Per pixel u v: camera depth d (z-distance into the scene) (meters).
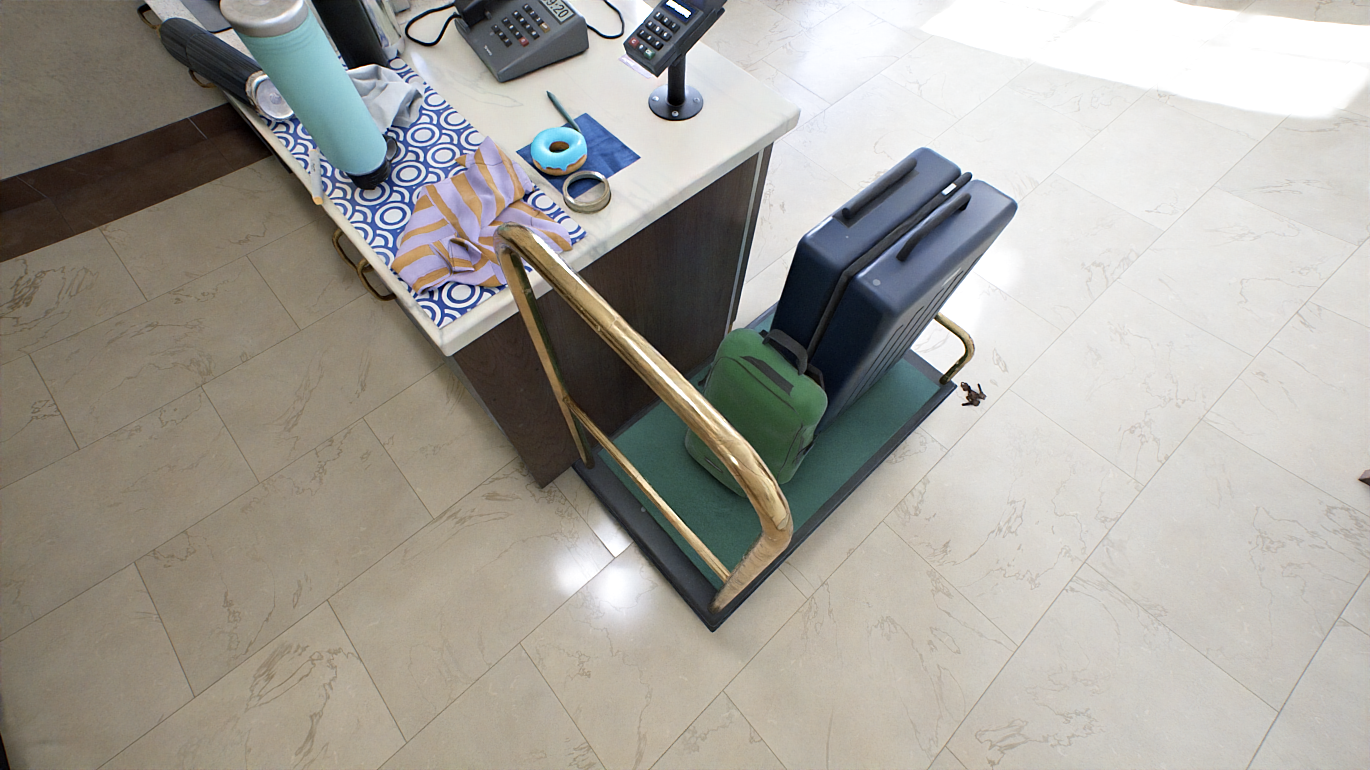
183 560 1.378
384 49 1.023
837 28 2.395
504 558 1.375
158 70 1.874
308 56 0.694
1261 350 1.647
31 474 1.481
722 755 1.185
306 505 1.438
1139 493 1.452
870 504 1.437
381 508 1.434
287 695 1.242
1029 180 1.974
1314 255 1.800
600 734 1.203
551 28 1.016
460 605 1.324
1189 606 1.328
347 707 1.230
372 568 1.365
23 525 1.422
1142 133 2.070
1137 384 1.598
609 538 1.397
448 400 1.578
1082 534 1.402
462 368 0.869
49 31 1.699
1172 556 1.379
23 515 1.433
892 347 1.046
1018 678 1.254
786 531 0.457
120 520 1.424
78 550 1.392
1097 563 1.370
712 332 1.519
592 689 1.243
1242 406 1.565
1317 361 1.628
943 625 1.303
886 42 2.347
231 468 1.485
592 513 1.427
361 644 1.287
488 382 0.945
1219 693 1.250
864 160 2.028
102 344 1.661
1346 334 1.668
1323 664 1.282
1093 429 1.534
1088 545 1.390
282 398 1.581
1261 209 1.891
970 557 1.375
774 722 1.213
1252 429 1.534
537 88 1.021
